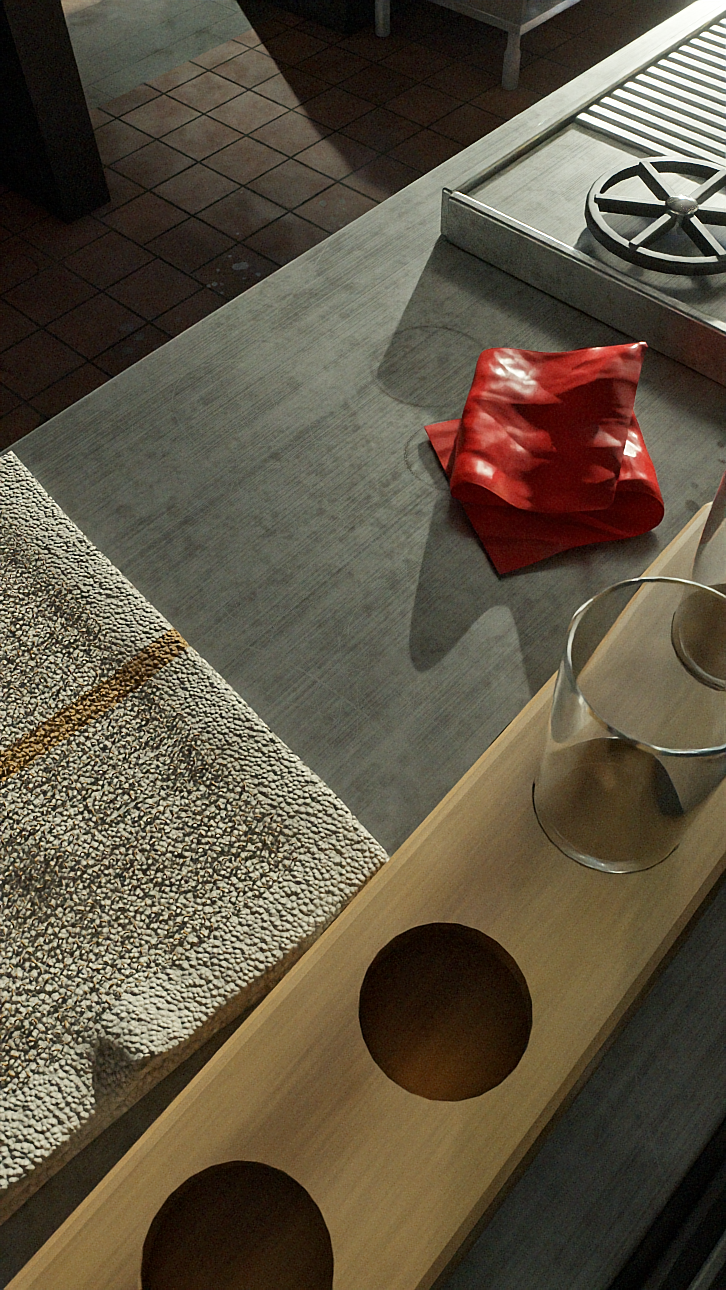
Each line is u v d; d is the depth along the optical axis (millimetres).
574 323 521
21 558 429
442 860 322
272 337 520
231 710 381
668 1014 326
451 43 2557
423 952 319
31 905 343
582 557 434
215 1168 281
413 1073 299
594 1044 290
